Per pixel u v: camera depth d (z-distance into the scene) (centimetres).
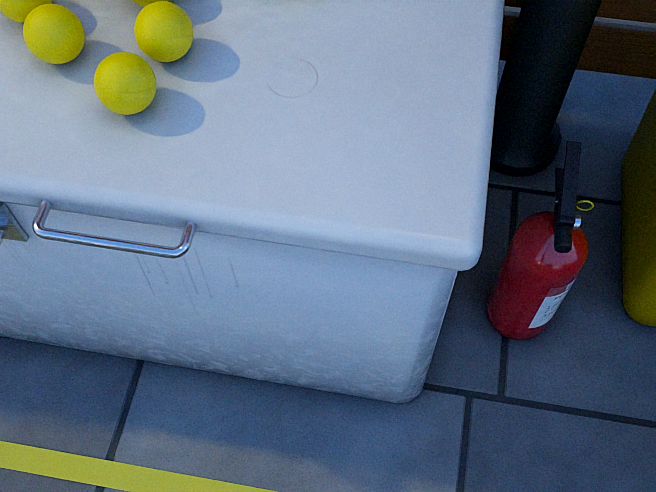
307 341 105.7
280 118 82.4
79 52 85.1
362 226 75.7
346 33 88.4
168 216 78.2
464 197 77.1
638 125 136.3
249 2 91.1
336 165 79.2
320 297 92.1
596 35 133.4
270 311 98.7
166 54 82.9
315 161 79.5
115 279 98.6
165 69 86.0
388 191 77.6
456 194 77.3
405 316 92.5
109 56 78.8
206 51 87.3
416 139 80.8
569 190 102.1
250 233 78.1
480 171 78.8
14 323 121.8
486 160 80.0
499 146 142.0
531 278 109.3
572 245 105.6
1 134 81.8
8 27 89.6
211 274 91.9
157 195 77.7
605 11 128.5
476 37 87.9
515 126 136.2
